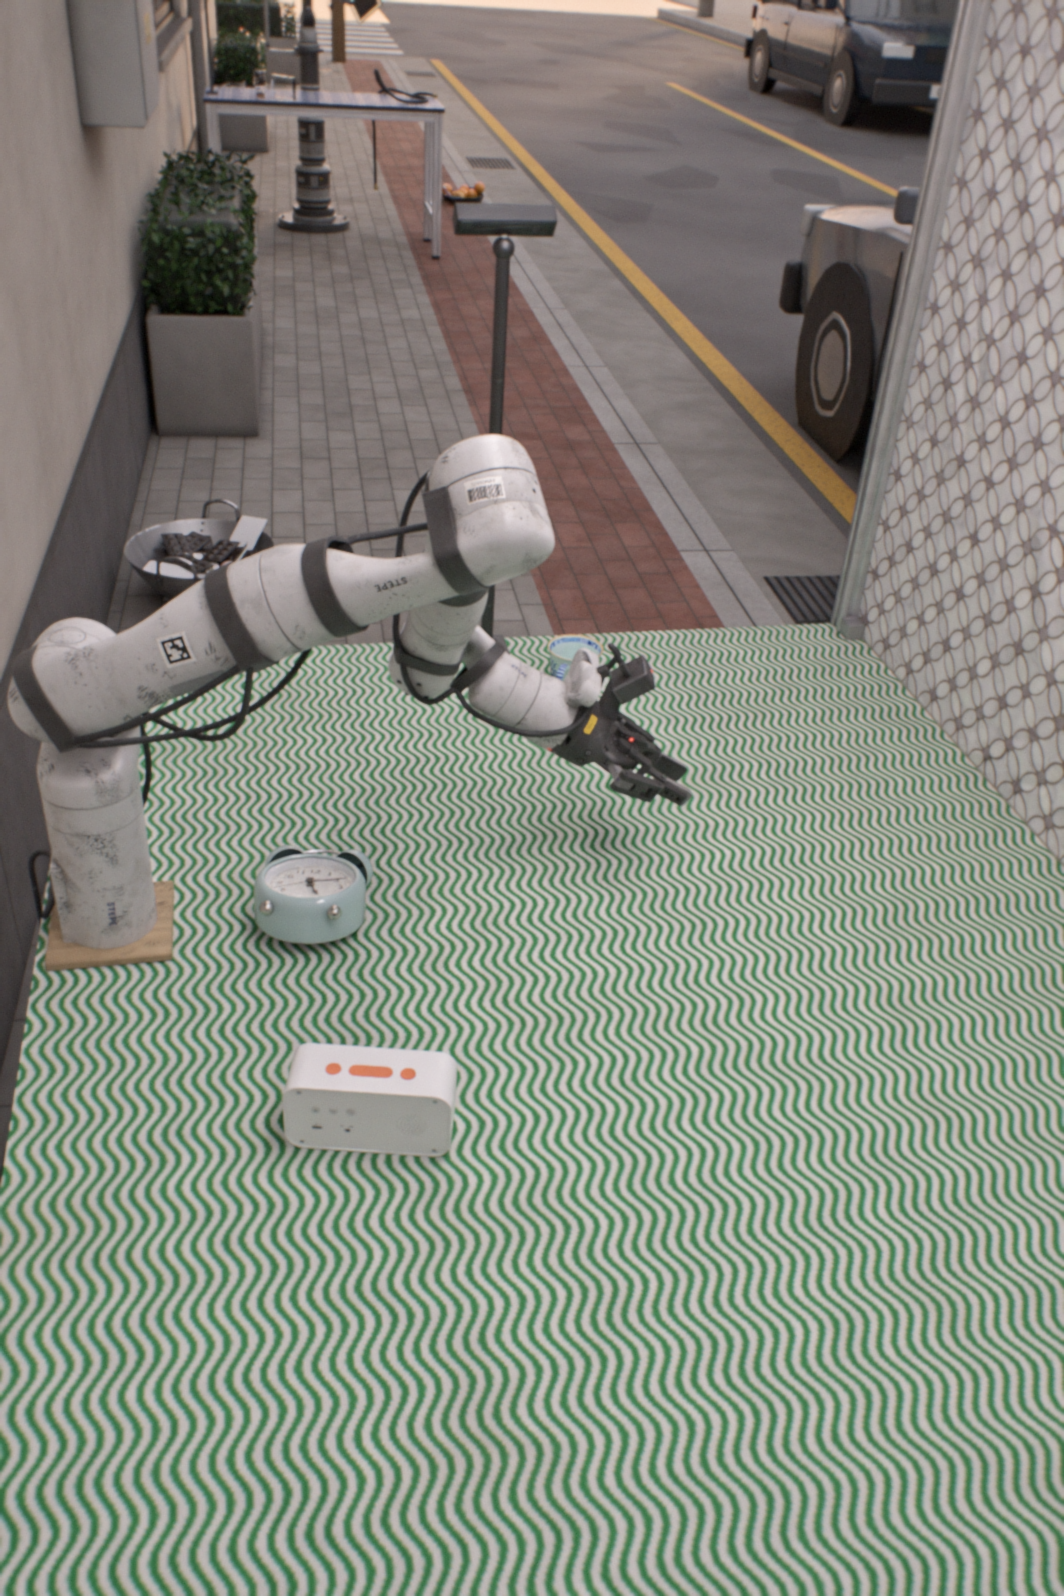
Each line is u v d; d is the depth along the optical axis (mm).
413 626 1295
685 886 1486
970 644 1727
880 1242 1097
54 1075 1196
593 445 4941
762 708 1834
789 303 5616
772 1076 1248
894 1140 1190
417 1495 900
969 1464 941
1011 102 1556
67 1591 837
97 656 1132
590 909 1441
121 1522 874
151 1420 933
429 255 7444
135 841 1284
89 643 1178
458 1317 1015
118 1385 953
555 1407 959
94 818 1238
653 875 1499
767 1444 945
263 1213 1085
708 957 1386
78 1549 858
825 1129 1197
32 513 2700
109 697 1147
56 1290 1015
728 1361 998
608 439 5008
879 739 1782
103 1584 842
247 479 4453
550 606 3775
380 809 1576
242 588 1103
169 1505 885
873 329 4599
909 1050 1288
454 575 1072
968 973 1389
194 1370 967
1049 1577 879
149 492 4308
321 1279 1036
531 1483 912
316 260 7181
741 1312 1034
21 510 2596
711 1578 866
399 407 5179
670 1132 1183
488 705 1396
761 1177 1146
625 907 1448
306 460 4635
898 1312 1042
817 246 5228
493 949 1377
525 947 1382
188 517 4156
